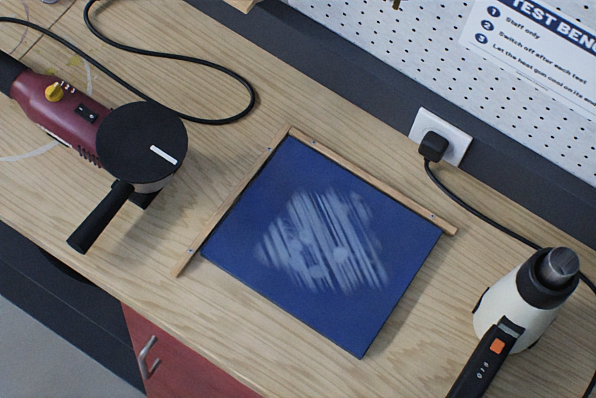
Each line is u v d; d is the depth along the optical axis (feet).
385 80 4.376
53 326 6.699
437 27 4.000
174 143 4.120
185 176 4.449
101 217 4.144
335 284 4.240
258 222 4.330
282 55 4.704
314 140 4.543
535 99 4.003
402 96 4.377
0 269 6.835
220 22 4.799
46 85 4.302
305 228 4.338
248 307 4.216
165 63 4.690
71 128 4.257
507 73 3.974
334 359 4.153
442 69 4.212
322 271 4.260
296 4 4.468
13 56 4.631
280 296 4.195
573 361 4.245
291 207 4.375
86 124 4.243
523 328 3.893
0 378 6.900
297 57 4.638
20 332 7.051
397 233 4.368
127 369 6.621
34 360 6.975
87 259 4.241
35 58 4.638
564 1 3.461
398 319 4.254
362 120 4.656
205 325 4.165
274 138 4.528
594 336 4.302
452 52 4.075
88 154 4.266
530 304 3.733
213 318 4.181
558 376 4.210
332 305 4.199
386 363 4.166
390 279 4.273
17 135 4.460
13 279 6.813
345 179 4.458
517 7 3.624
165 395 5.687
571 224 4.408
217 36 4.781
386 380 4.135
